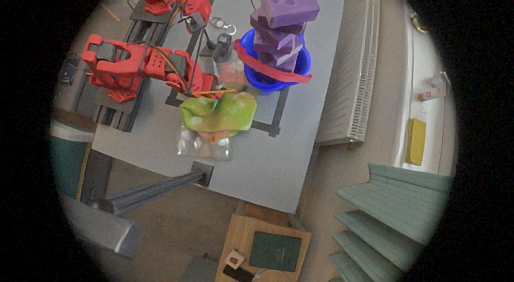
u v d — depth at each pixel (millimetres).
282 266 796
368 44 727
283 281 810
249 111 496
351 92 749
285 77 339
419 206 311
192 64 325
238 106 474
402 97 529
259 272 815
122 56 512
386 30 734
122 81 399
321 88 538
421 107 518
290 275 806
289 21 243
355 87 721
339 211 794
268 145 524
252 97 518
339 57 1011
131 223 123
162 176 1414
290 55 344
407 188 383
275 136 526
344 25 1034
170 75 289
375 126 694
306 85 539
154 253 1356
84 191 1137
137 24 522
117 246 109
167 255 1355
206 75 362
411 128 500
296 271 814
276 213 1219
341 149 950
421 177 335
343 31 1032
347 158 860
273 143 524
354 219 470
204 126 482
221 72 540
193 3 369
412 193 364
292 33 275
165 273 1340
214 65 342
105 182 1411
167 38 558
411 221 270
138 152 525
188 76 321
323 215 941
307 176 1349
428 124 513
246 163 519
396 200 368
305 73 394
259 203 509
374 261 351
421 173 332
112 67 276
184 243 1364
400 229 268
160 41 540
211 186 514
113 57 291
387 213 325
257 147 523
